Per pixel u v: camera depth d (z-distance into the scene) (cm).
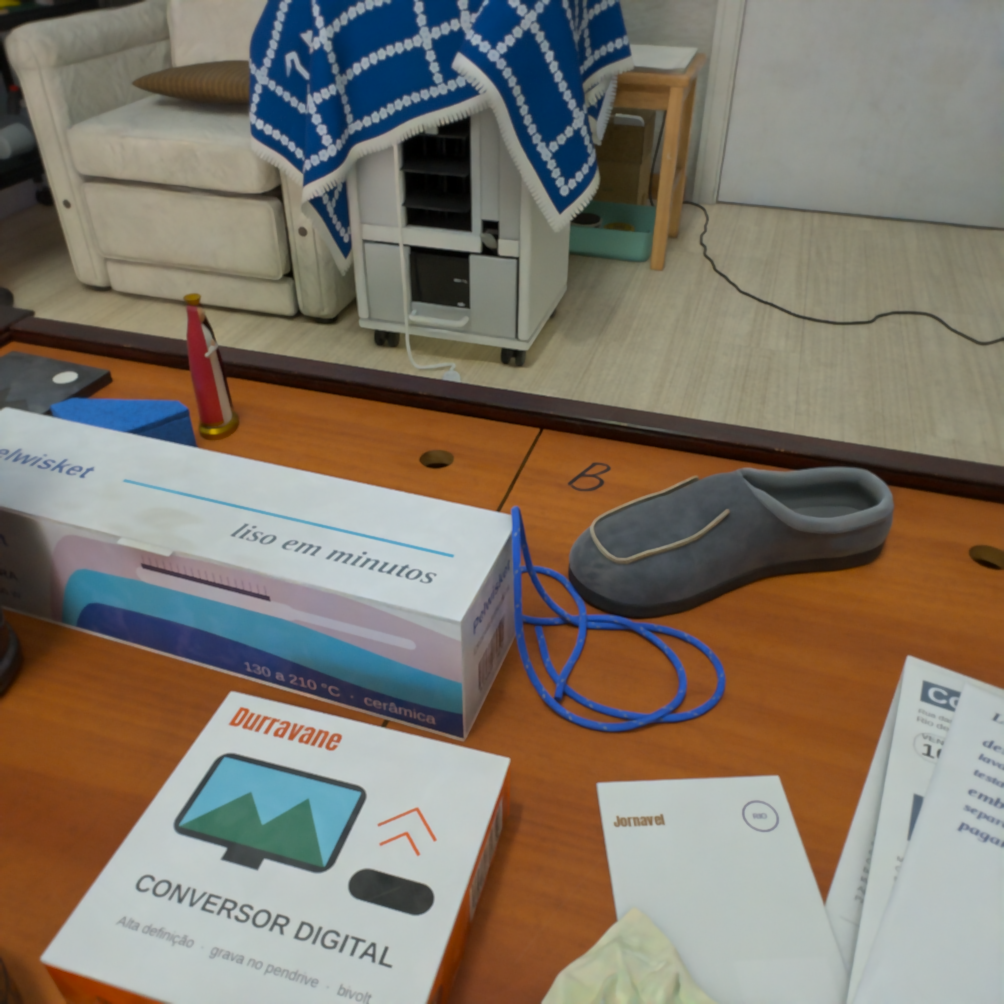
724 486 68.3
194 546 57.1
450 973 44.2
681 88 185.6
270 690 61.6
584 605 67.4
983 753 56.4
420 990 40.1
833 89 225.5
